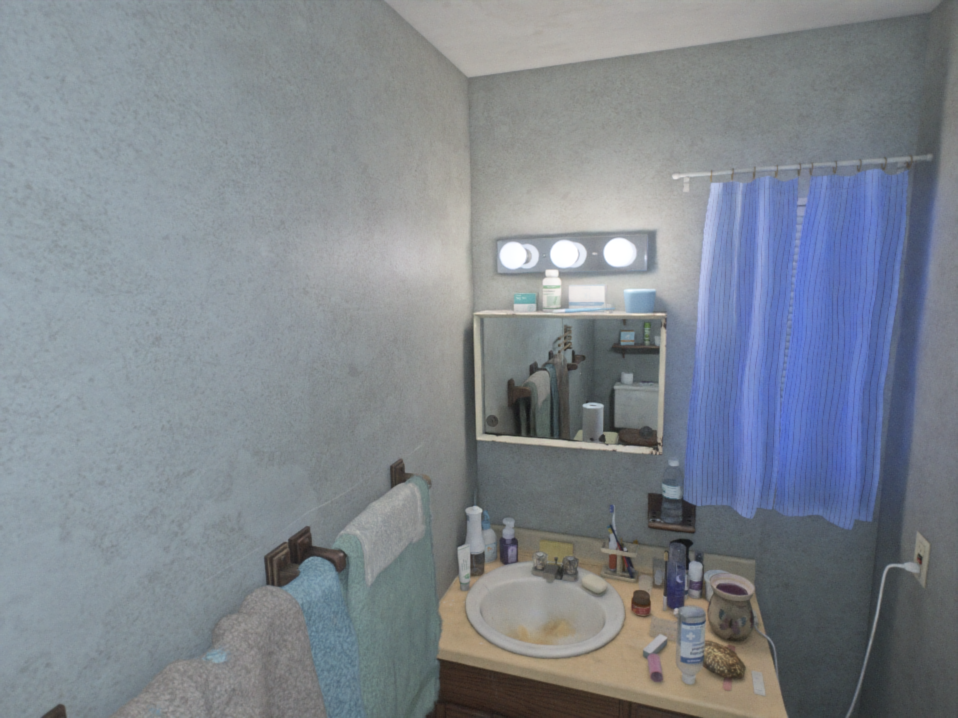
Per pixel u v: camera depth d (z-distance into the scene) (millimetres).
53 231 615
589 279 1798
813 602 1735
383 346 1337
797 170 1563
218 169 834
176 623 789
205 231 815
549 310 1762
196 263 801
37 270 600
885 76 1465
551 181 1787
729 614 1503
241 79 873
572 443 1792
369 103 1239
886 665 1545
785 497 1607
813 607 1738
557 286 1751
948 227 1283
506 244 1828
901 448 1496
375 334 1298
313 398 1078
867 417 1542
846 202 1478
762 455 1647
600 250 1734
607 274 1777
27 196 589
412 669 1325
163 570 765
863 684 1712
